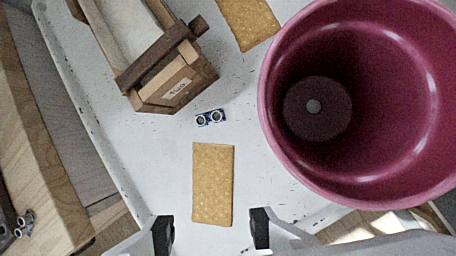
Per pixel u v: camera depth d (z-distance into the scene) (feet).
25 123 0.841
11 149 0.843
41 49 1.252
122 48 0.693
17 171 0.824
